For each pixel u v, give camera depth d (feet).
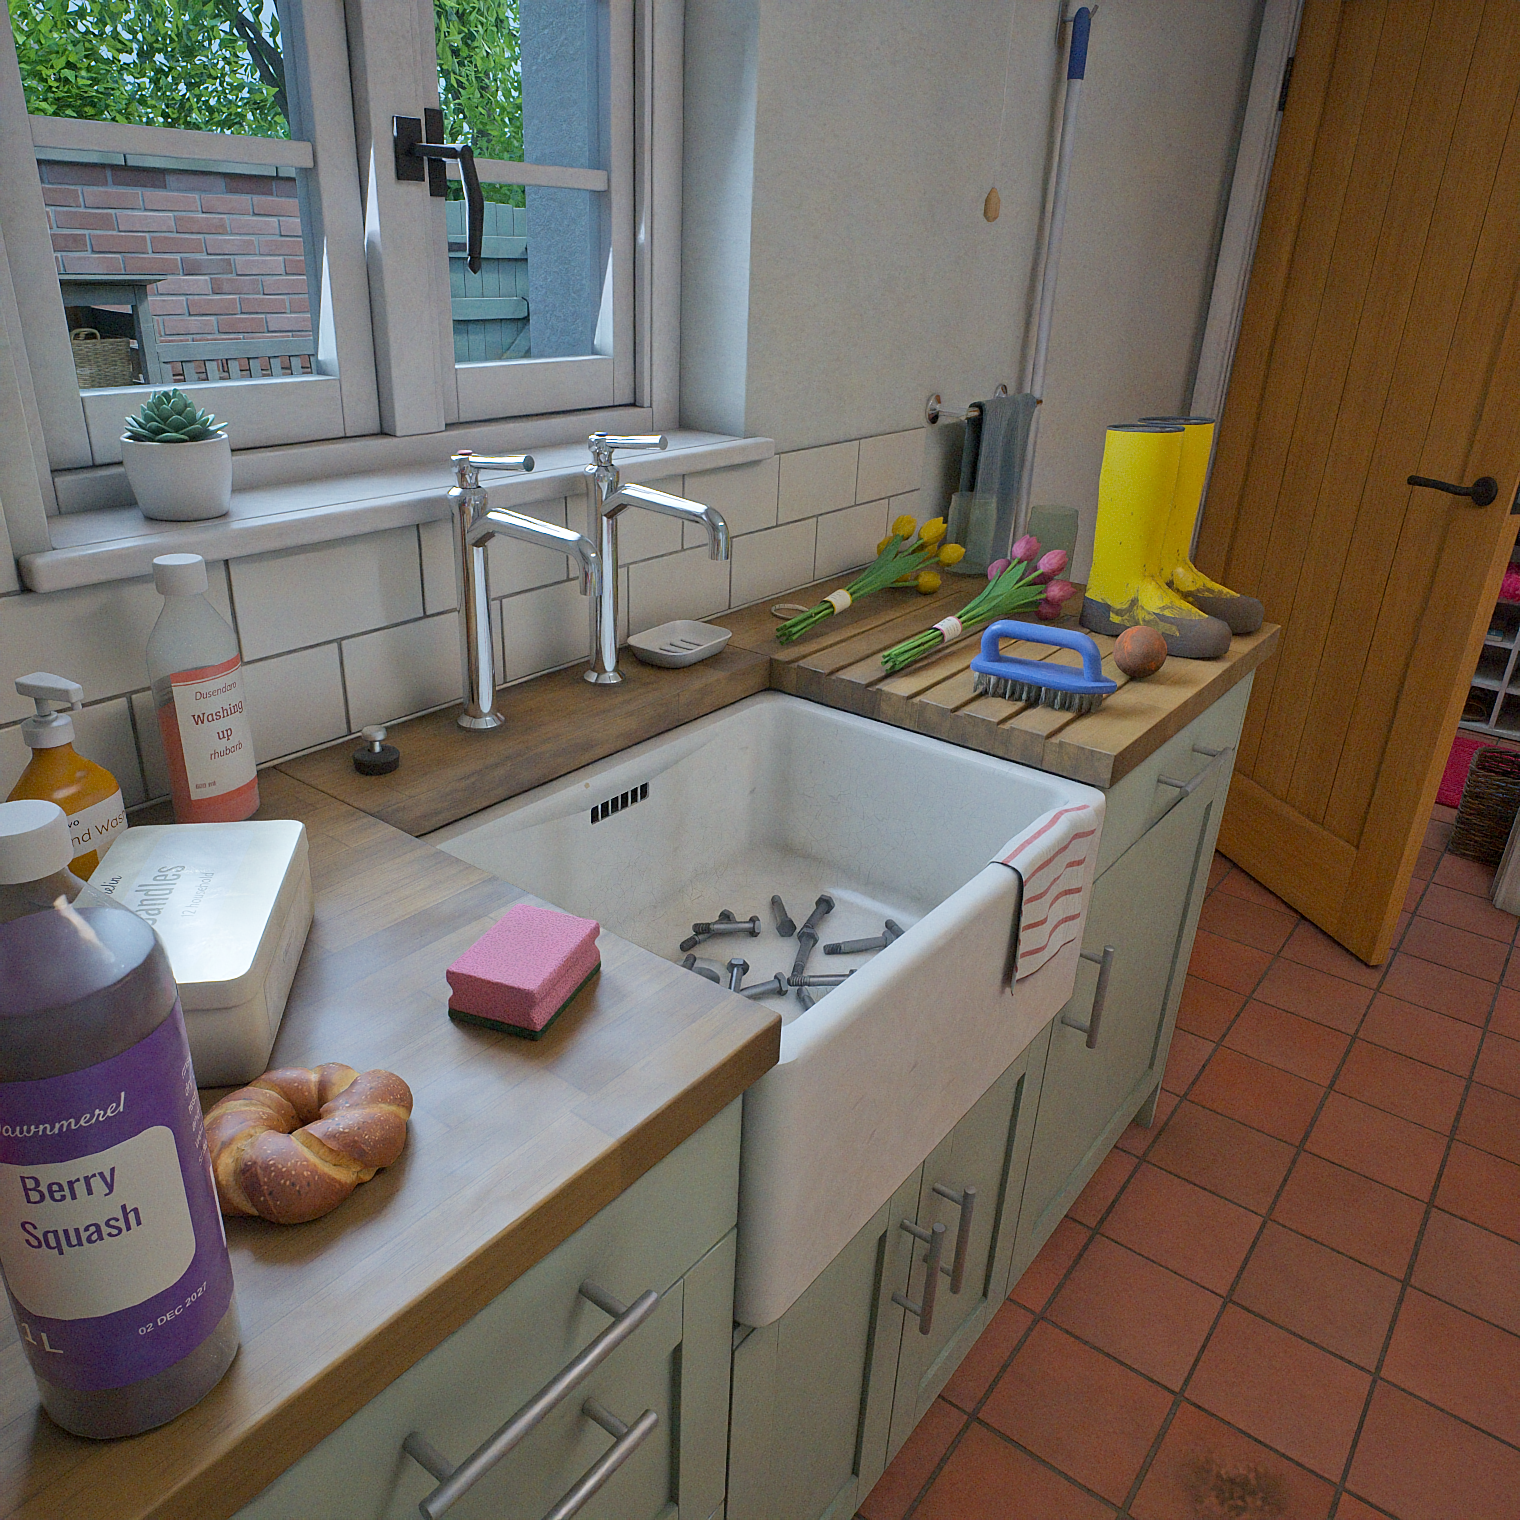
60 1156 1.395
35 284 3.144
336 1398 1.747
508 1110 2.235
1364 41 7.694
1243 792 9.353
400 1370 1.848
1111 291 7.662
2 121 2.985
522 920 2.614
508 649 4.247
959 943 3.229
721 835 4.668
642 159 4.655
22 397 3.124
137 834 2.646
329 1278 1.864
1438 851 9.955
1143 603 4.996
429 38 3.847
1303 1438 4.934
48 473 3.226
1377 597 7.941
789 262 4.951
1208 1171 6.351
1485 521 7.056
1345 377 8.065
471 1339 2.084
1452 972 8.251
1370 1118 6.802
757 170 4.635
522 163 4.297
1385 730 7.962
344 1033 2.424
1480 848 9.786
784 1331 3.220
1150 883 5.194
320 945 2.713
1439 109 7.188
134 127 3.247
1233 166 8.682
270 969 2.343
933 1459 4.778
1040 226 6.637
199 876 2.491
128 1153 1.444
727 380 5.001
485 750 3.756
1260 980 8.068
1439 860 9.818
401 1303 1.827
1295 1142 6.589
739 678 4.579
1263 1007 7.766
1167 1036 6.319
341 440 3.982
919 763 4.350
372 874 3.016
